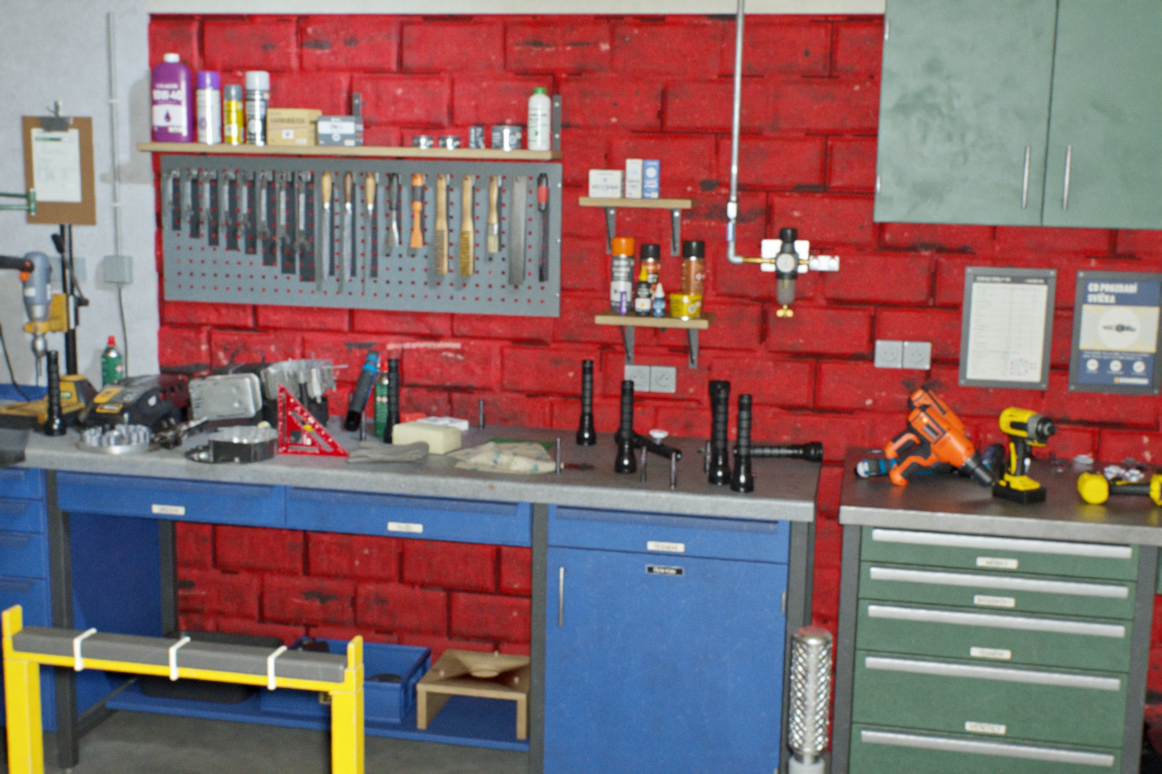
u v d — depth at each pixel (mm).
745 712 3418
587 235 3999
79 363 4375
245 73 4132
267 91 4012
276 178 4127
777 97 3832
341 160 4079
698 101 3874
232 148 3991
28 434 3805
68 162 4262
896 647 3310
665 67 3876
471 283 4060
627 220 3968
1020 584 3195
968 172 3506
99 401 3898
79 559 3911
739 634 3389
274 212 4175
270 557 4357
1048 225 3488
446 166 4019
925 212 3542
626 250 3877
